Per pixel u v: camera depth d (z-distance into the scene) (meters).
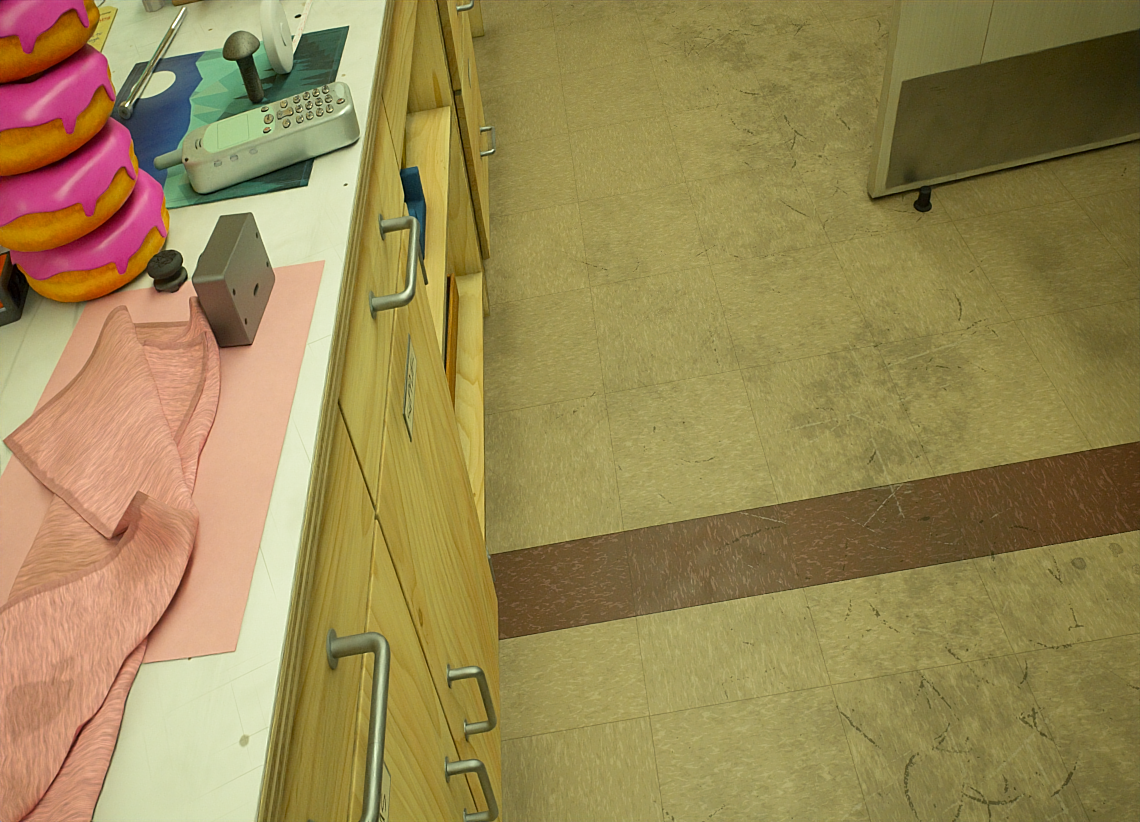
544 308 1.928
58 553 0.395
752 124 2.298
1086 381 1.594
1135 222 1.854
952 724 1.230
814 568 1.419
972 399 1.602
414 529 0.765
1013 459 1.505
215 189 0.595
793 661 1.321
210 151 0.586
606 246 2.043
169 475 0.410
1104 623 1.295
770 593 1.400
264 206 0.582
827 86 2.370
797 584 1.404
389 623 0.637
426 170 1.489
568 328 1.875
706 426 1.645
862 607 1.363
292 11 0.790
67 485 0.420
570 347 1.836
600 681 1.342
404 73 0.983
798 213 2.027
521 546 1.524
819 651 1.326
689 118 2.358
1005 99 1.898
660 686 1.324
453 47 1.603
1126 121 1.981
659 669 1.342
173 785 0.327
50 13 0.455
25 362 0.507
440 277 1.290
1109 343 1.645
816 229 1.980
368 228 0.709
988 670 1.273
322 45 0.729
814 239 1.958
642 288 1.928
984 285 1.791
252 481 0.420
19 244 0.491
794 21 2.636
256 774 0.325
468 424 1.576
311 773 0.441
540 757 1.278
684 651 1.355
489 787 0.815
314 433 0.437
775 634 1.353
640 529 1.514
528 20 2.887
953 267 1.838
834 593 1.385
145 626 0.362
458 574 0.984
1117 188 1.933
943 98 1.873
